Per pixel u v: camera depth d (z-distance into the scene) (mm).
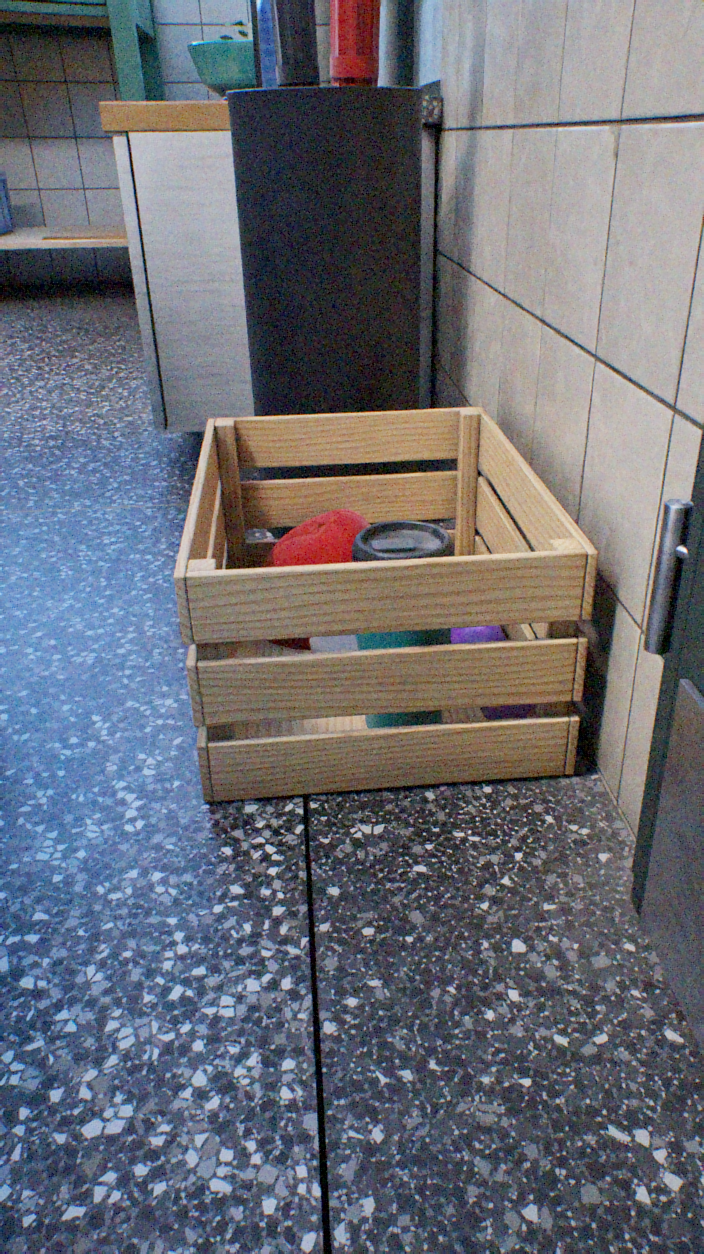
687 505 480
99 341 2374
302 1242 432
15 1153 472
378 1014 540
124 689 864
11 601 1035
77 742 789
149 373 1371
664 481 573
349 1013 540
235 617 631
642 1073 504
